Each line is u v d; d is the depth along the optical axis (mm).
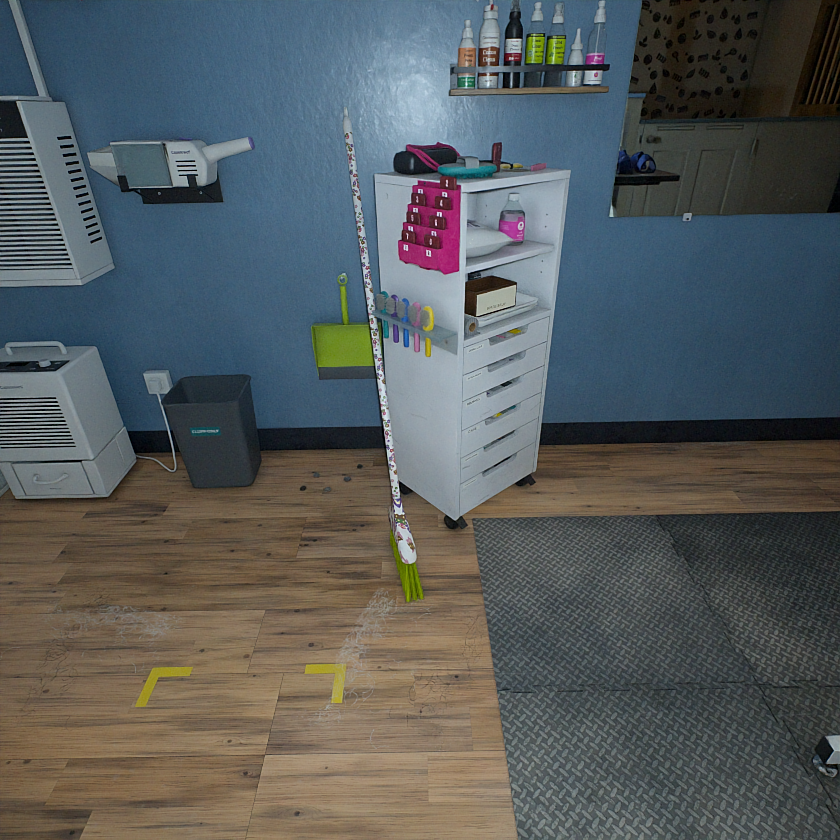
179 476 2009
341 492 1908
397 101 1553
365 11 1446
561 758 1107
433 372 1491
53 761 1128
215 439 1828
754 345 1951
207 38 1473
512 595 1479
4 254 1561
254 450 1974
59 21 1451
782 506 1801
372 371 1928
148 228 1724
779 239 1761
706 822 1004
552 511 1799
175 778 1095
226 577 1567
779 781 1062
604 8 1448
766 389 2043
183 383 1921
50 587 1545
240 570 1590
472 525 1745
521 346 1553
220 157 1542
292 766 1111
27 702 1243
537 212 1500
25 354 1771
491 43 1413
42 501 1892
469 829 1009
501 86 1536
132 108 1555
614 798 1041
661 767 1088
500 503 1840
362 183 1663
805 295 1858
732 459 2044
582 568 1561
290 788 1075
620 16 1457
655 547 1630
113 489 1912
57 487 1854
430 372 1502
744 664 1285
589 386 2029
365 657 1330
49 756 1137
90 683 1282
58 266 1580
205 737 1166
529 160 1634
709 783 1061
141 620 1439
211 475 1908
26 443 1762
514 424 1685
